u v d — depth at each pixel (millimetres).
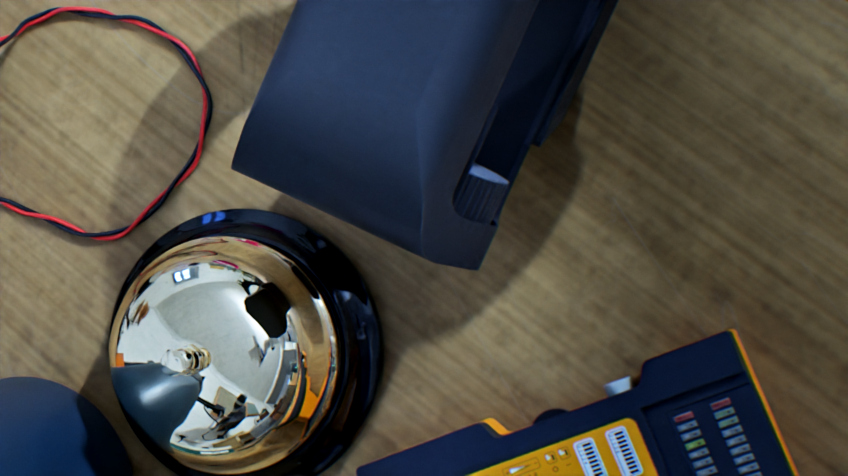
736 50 502
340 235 548
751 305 501
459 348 533
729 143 503
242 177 560
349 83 415
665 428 492
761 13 500
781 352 498
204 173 565
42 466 521
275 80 423
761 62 500
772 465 482
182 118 568
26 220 590
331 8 416
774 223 498
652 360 494
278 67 423
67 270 584
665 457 492
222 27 563
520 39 415
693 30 507
